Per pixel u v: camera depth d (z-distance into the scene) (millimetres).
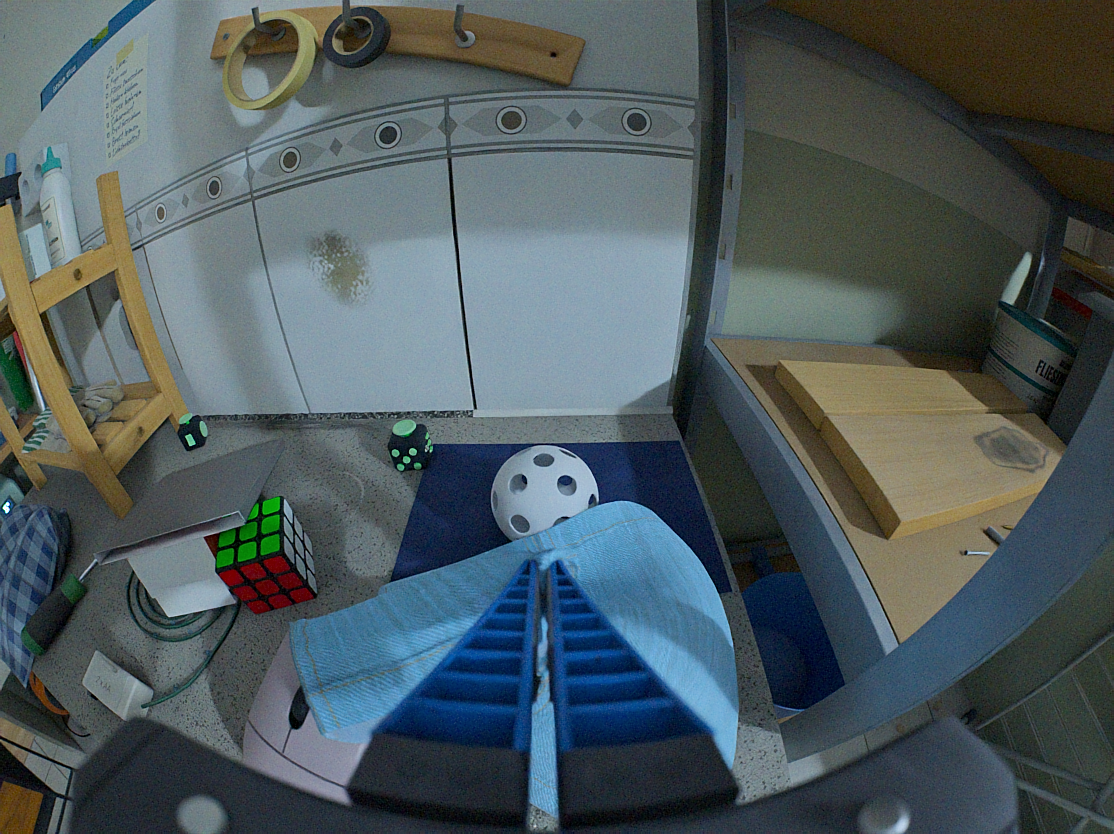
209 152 248
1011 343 285
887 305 408
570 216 309
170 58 168
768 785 125
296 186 279
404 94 249
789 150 315
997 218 294
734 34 234
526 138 271
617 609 168
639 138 269
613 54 233
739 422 322
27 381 424
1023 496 167
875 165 305
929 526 172
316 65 221
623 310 357
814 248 376
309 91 235
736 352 381
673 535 236
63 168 178
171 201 260
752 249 384
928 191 306
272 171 266
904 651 108
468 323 363
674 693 55
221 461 306
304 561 240
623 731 53
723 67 242
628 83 248
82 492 279
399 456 335
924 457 208
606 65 240
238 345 366
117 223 231
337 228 306
